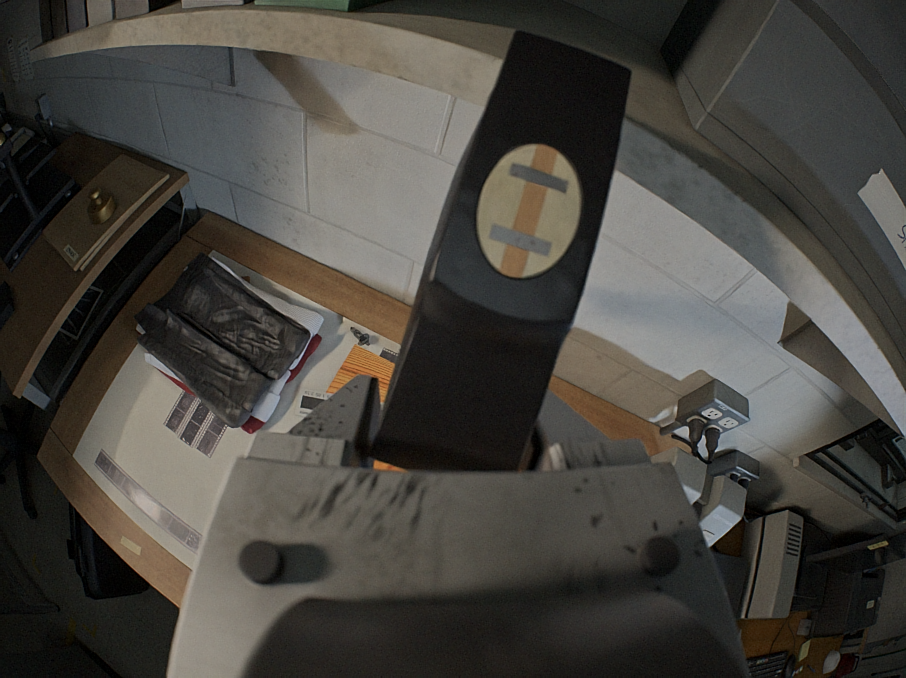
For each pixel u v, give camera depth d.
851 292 0.103
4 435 0.691
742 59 0.079
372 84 0.371
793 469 0.635
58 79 0.421
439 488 0.050
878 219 0.083
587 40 0.144
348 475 0.050
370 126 0.422
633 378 0.625
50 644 0.437
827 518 0.760
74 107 0.516
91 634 0.629
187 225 0.698
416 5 0.113
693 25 0.140
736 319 0.432
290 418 0.551
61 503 0.866
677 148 0.093
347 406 0.089
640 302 0.489
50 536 0.760
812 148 0.086
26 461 0.845
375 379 0.102
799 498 0.727
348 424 0.082
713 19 0.109
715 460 0.721
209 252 0.647
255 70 0.384
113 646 0.659
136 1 0.085
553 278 0.064
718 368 0.517
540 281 0.064
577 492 0.050
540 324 0.065
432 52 0.096
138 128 0.539
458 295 0.065
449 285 0.065
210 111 0.464
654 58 0.181
